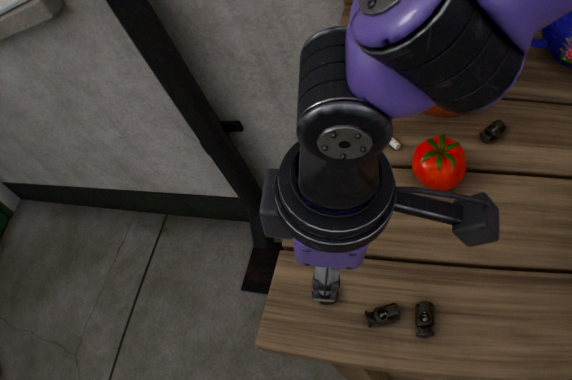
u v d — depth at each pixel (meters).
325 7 0.710
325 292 0.326
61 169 1.585
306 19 0.744
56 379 1.438
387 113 0.155
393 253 0.431
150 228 1.672
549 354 0.328
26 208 2.002
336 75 0.160
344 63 0.162
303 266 0.452
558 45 0.446
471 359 0.353
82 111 1.184
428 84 0.138
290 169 0.239
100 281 1.614
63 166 1.555
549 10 0.108
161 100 1.057
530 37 0.119
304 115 0.162
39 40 0.934
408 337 0.383
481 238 0.246
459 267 0.402
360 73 0.145
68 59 0.984
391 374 0.907
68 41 0.922
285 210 0.246
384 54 0.129
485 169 0.447
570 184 0.402
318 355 0.400
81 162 1.483
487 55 0.124
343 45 0.167
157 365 1.364
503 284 0.378
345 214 0.229
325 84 0.160
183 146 1.224
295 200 0.235
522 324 0.352
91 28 0.871
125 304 1.525
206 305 1.430
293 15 0.742
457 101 0.142
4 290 1.764
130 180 1.508
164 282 1.525
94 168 1.498
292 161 0.245
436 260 0.414
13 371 1.513
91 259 1.685
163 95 1.038
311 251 0.254
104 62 0.970
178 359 1.355
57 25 0.877
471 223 0.241
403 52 0.124
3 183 1.931
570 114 0.442
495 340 0.354
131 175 1.471
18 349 1.564
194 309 1.435
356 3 0.140
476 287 0.386
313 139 0.168
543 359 0.328
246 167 1.159
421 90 0.147
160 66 0.823
